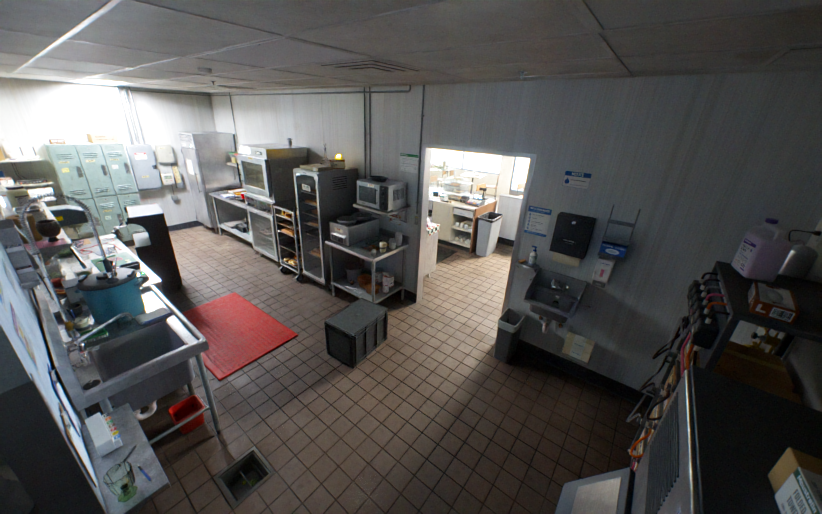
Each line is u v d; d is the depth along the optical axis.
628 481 1.297
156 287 2.968
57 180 5.220
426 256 4.823
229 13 1.190
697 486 0.753
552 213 2.976
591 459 2.457
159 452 2.390
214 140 6.124
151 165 6.035
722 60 1.677
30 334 1.398
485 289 4.874
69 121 5.148
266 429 2.597
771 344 1.934
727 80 2.063
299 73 2.853
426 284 4.955
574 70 2.166
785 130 1.971
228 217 6.722
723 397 0.984
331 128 4.552
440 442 2.543
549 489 2.246
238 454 2.400
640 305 2.733
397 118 3.782
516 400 2.952
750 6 0.929
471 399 2.950
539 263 3.188
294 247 4.867
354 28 1.330
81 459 1.228
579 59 1.783
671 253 2.498
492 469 2.360
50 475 1.101
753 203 2.144
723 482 0.747
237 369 3.171
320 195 4.013
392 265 4.551
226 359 3.293
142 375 1.956
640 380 2.901
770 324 1.296
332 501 2.128
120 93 5.525
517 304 3.471
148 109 5.873
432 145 3.577
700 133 2.209
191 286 4.657
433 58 1.927
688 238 2.408
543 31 1.270
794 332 1.259
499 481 2.284
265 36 1.530
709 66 1.851
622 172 2.551
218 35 1.545
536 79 2.690
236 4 1.087
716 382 1.042
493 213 6.169
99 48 2.015
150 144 5.950
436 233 4.873
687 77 2.173
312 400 2.873
